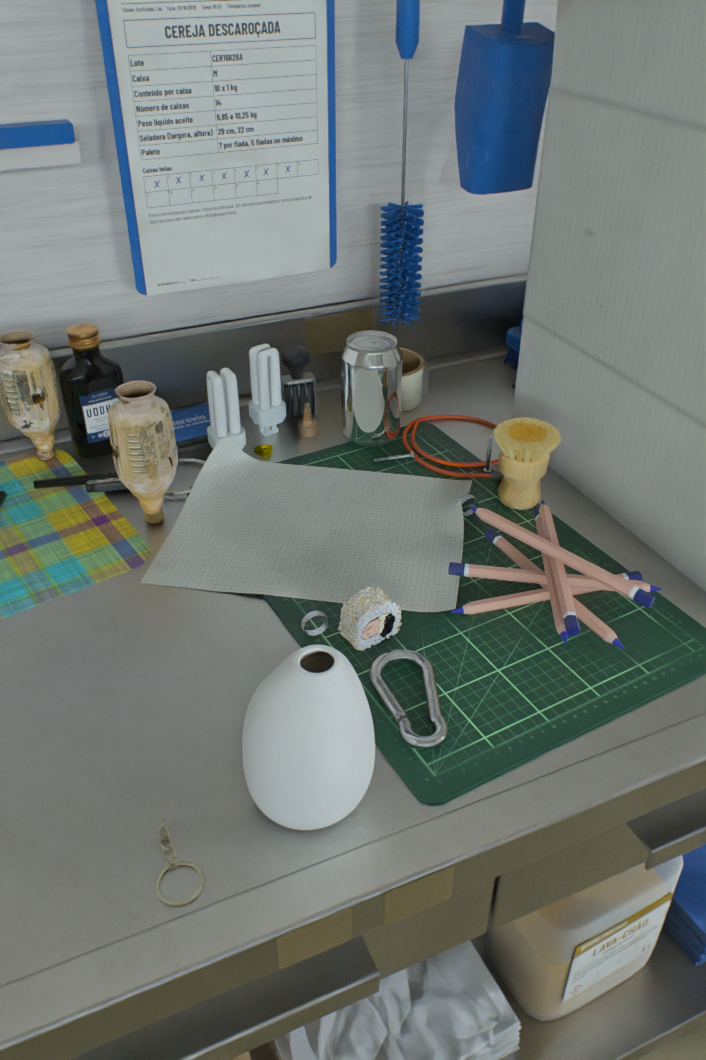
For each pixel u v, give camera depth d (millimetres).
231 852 561
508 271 1182
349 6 925
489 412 1050
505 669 692
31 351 876
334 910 526
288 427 1019
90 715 656
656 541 819
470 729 642
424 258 1120
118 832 573
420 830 570
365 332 951
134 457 792
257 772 548
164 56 827
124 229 951
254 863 555
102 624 739
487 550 820
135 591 774
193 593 772
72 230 930
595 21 728
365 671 690
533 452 828
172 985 496
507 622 738
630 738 639
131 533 844
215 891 539
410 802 593
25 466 944
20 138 794
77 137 886
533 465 837
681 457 762
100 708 662
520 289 1162
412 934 658
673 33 659
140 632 731
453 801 593
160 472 809
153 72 830
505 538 836
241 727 647
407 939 659
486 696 668
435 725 634
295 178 938
